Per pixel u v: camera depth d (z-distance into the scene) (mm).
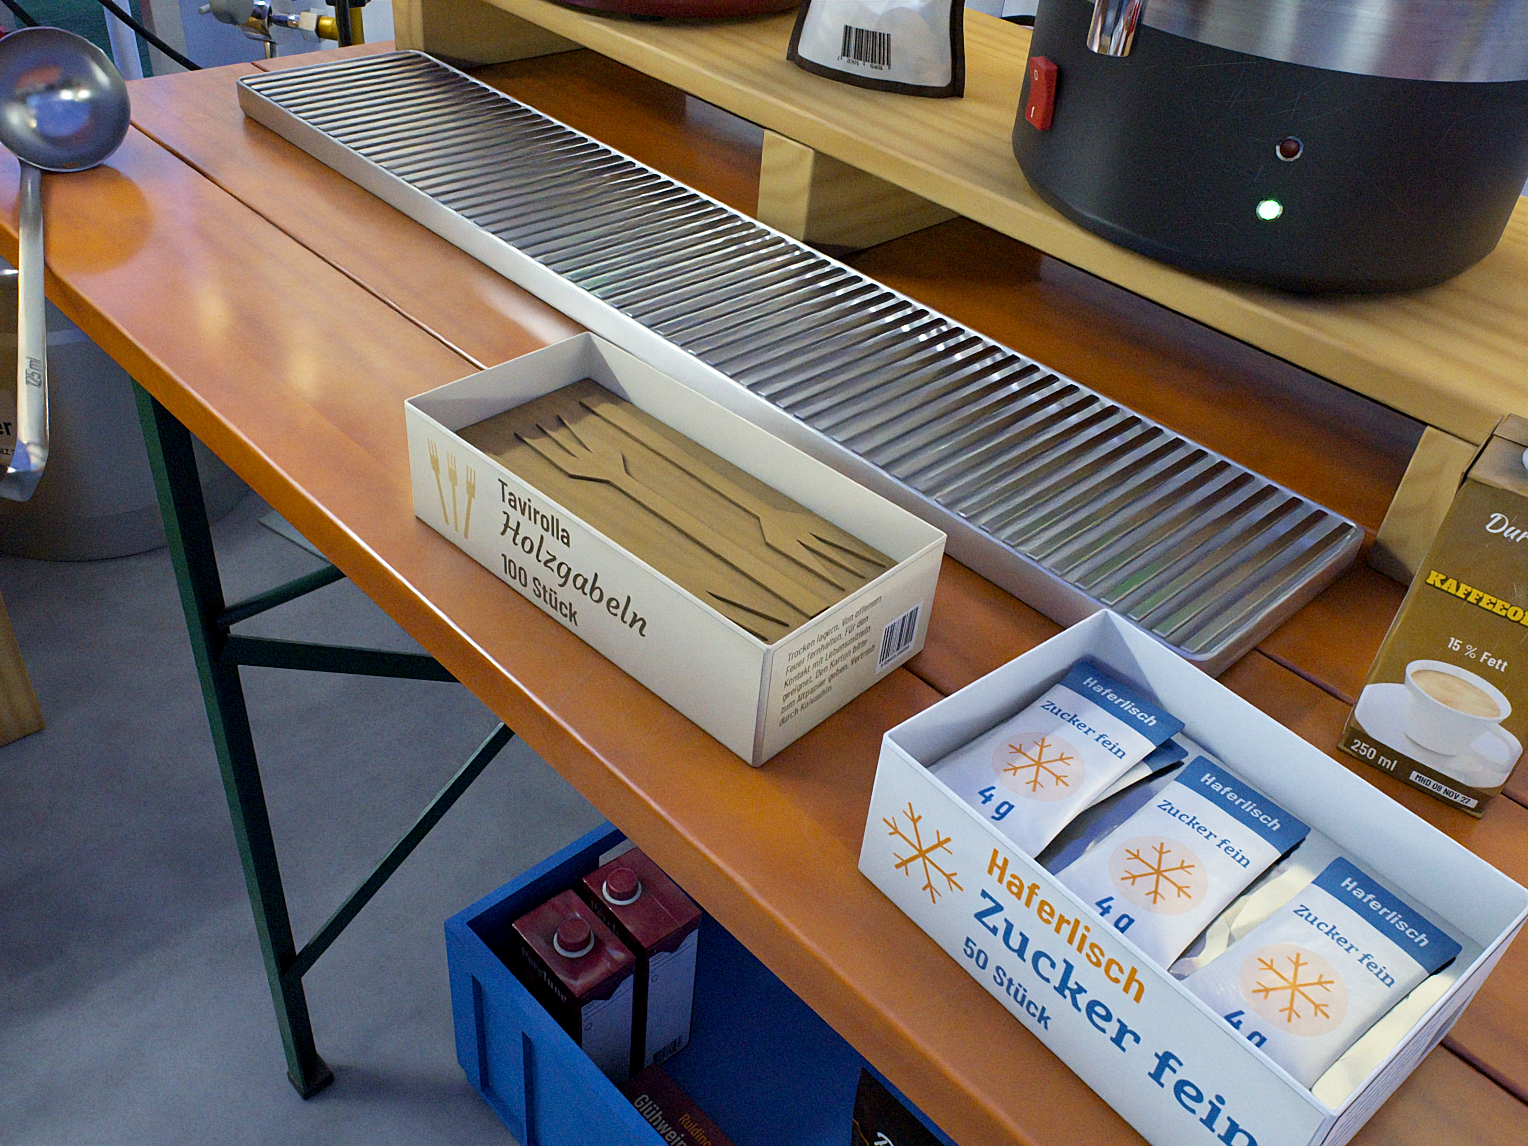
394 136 822
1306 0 505
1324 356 561
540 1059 1033
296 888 1327
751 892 414
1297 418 685
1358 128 527
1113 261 617
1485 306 597
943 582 548
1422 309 588
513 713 488
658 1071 1103
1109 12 502
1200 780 414
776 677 433
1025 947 369
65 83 805
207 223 752
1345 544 576
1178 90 545
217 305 678
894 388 666
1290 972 357
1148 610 509
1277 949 363
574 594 488
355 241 750
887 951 400
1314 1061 337
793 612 470
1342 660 531
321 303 689
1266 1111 319
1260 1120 321
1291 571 538
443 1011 1233
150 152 823
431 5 952
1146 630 499
